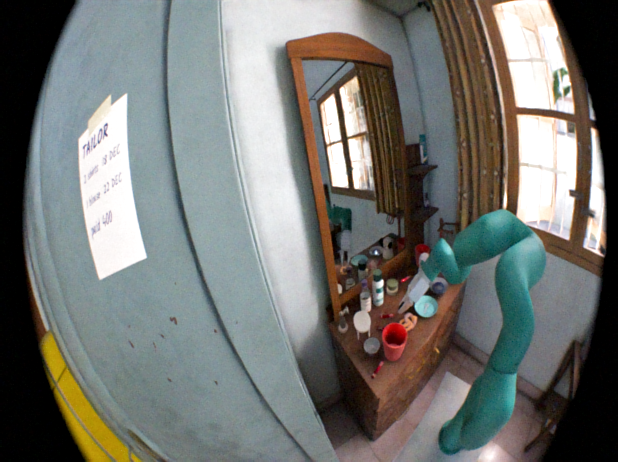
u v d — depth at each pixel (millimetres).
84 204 55
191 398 134
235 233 136
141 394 97
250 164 618
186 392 131
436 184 1060
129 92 71
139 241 99
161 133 98
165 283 116
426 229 1184
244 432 174
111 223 80
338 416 949
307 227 754
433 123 944
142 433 84
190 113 104
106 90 52
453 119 785
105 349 69
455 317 792
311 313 832
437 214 1106
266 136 626
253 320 153
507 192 530
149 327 108
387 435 717
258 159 627
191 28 85
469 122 601
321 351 906
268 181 657
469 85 538
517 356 101
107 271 79
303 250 762
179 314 124
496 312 643
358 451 689
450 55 556
